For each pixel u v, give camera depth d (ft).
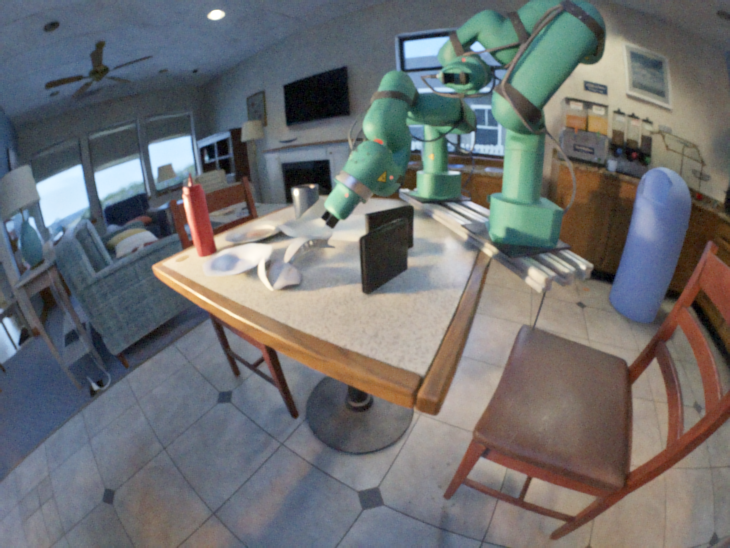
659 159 4.459
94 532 0.925
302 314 1.199
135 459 2.202
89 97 6.192
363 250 1.202
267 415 3.257
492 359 3.984
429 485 2.351
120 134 9.526
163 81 9.395
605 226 5.110
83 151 7.636
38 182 5.614
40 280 2.216
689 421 1.703
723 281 0.664
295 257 1.635
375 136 1.579
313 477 2.490
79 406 2.606
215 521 1.809
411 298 1.275
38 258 2.272
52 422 2.007
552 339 2.085
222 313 1.281
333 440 2.886
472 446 1.522
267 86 10.783
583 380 1.606
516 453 1.293
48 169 6.009
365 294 1.327
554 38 0.684
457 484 1.874
